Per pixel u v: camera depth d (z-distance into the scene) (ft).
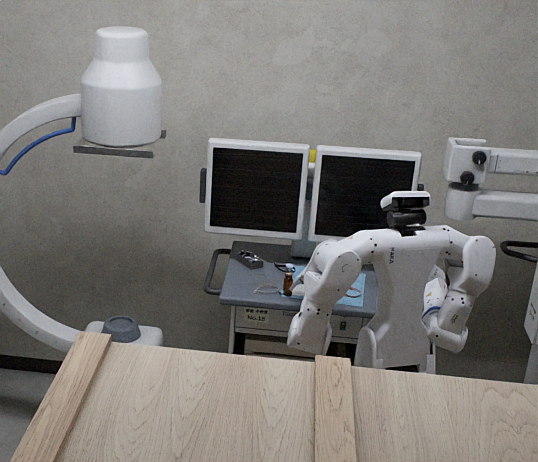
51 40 12.262
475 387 5.589
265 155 10.790
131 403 5.325
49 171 13.056
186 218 12.997
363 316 10.371
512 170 10.476
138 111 10.287
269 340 11.206
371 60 11.664
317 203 10.927
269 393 5.465
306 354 11.174
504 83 11.505
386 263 8.556
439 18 11.317
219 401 5.368
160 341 12.020
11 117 12.814
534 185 11.970
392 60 11.620
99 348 5.814
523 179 11.961
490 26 11.255
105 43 10.145
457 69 11.531
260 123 12.247
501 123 11.714
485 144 10.684
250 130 12.310
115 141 10.382
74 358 5.686
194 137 12.483
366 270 11.400
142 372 5.660
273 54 11.841
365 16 11.455
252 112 12.204
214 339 13.733
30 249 13.630
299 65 11.843
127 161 12.792
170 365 5.749
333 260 8.361
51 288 13.846
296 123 12.164
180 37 11.954
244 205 11.094
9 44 12.383
